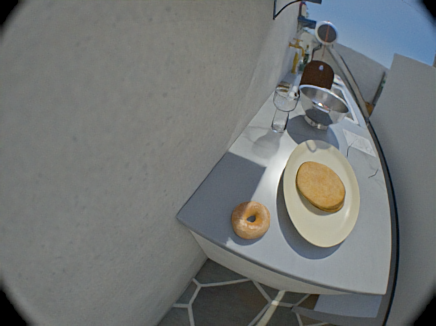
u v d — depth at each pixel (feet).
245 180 1.276
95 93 0.326
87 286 0.400
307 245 0.867
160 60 0.482
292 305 2.182
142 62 0.421
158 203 0.832
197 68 0.685
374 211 0.944
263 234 0.923
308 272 0.729
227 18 0.666
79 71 0.249
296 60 3.346
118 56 0.333
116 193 0.532
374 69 7.159
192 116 0.825
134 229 0.695
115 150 0.473
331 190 1.091
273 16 1.222
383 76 6.778
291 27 2.315
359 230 0.859
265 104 2.190
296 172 1.277
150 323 1.499
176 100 0.663
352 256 0.726
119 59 0.342
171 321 1.971
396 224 0.913
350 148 1.559
